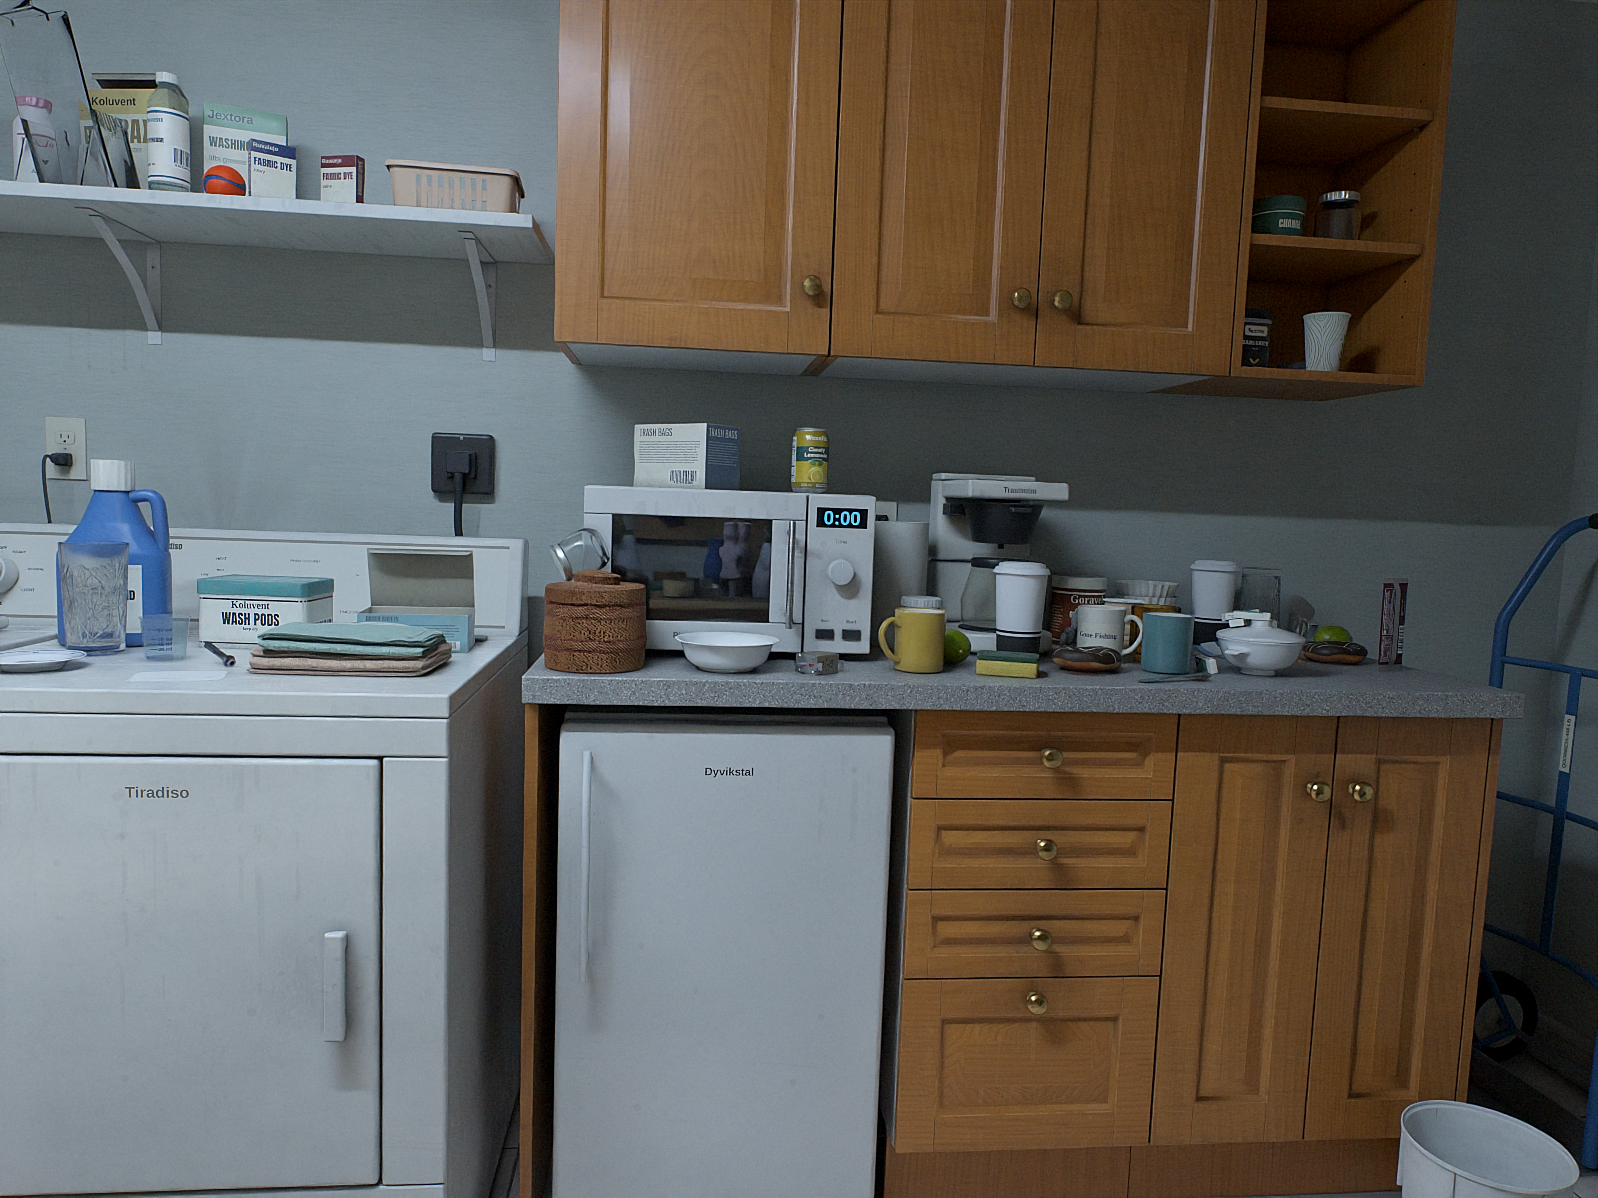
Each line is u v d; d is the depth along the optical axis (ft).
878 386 7.029
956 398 7.092
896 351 5.966
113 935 4.274
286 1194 4.460
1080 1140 5.606
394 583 5.652
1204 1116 5.669
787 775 5.209
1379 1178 6.058
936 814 5.354
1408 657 7.612
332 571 6.124
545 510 6.876
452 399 6.751
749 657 5.190
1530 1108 6.869
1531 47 7.286
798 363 6.321
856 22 5.776
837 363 6.256
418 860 4.388
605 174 5.733
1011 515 6.159
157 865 4.266
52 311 6.456
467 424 6.775
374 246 6.389
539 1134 5.585
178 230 6.162
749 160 5.788
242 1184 4.423
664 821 5.166
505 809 5.855
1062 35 5.899
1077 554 7.281
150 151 5.680
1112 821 5.457
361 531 6.767
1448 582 7.591
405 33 6.520
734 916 5.248
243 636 5.327
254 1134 4.409
